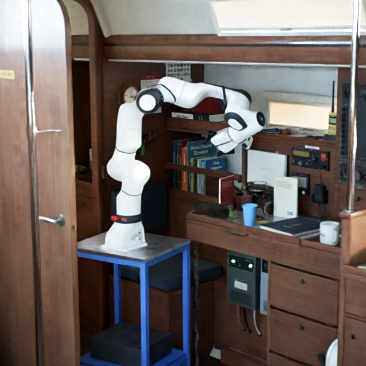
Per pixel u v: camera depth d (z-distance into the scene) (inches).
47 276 134.92
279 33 137.48
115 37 168.50
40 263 128.30
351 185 121.50
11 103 135.52
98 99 171.25
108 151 175.56
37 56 128.51
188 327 156.70
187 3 150.15
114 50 168.95
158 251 146.44
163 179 186.63
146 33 162.63
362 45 125.92
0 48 135.62
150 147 183.62
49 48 125.99
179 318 169.89
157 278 169.24
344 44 128.26
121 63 174.75
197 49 151.61
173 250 149.56
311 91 171.11
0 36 135.13
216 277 177.00
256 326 167.01
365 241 125.74
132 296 175.04
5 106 136.92
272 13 136.66
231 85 186.33
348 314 123.13
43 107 129.23
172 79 145.96
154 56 160.67
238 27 143.58
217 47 147.89
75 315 131.33
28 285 139.40
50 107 127.90
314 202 160.62
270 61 140.21
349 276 121.22
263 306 161.63
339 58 129.53
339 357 126.11
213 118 177.80
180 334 170.74
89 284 186.12
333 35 129.96
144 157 182.80
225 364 173.43
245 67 183.06
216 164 182.13
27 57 121.88
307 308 142.93
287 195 159.64
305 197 164.07
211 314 176.49
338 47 129.17
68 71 124.07
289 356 148.34
